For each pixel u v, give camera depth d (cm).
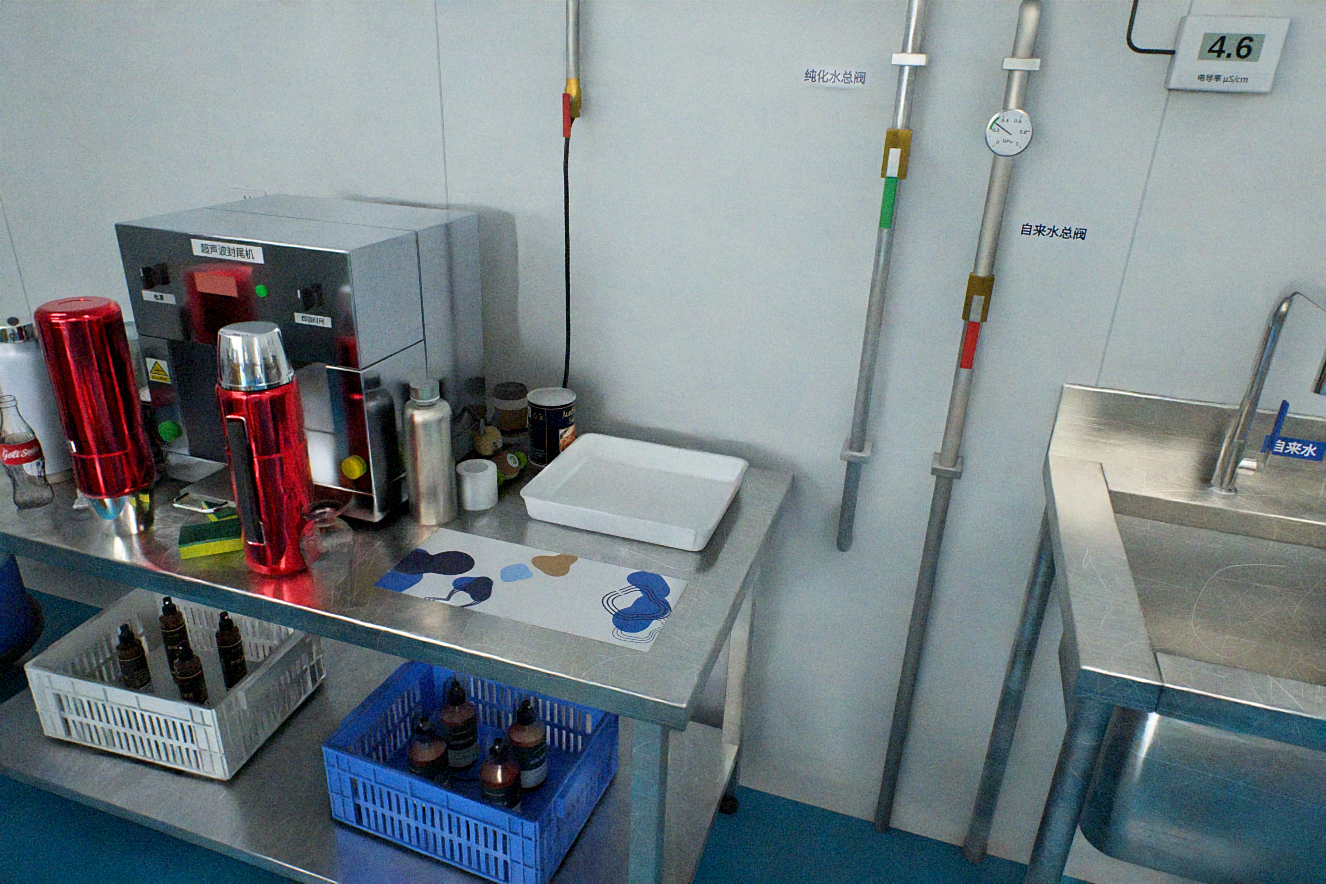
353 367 123.0
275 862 145.8
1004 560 155.0
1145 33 120.4
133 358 162.6
